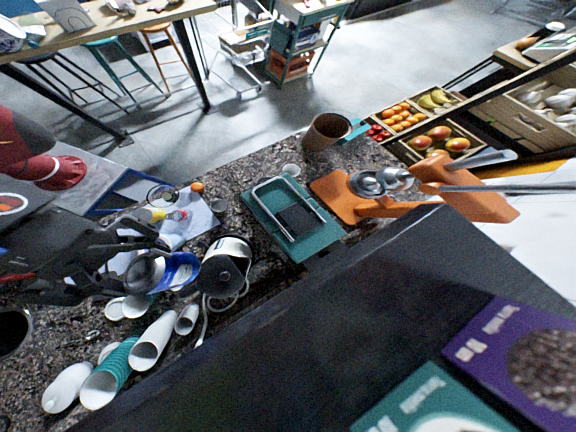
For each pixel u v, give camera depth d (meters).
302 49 1.651
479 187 0.266
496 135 0.575
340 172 0.728
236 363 0.114
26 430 0.451
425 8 2.840
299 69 1.973
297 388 0.110
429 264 0.139
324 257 0.432
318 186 0.702
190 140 1.792
